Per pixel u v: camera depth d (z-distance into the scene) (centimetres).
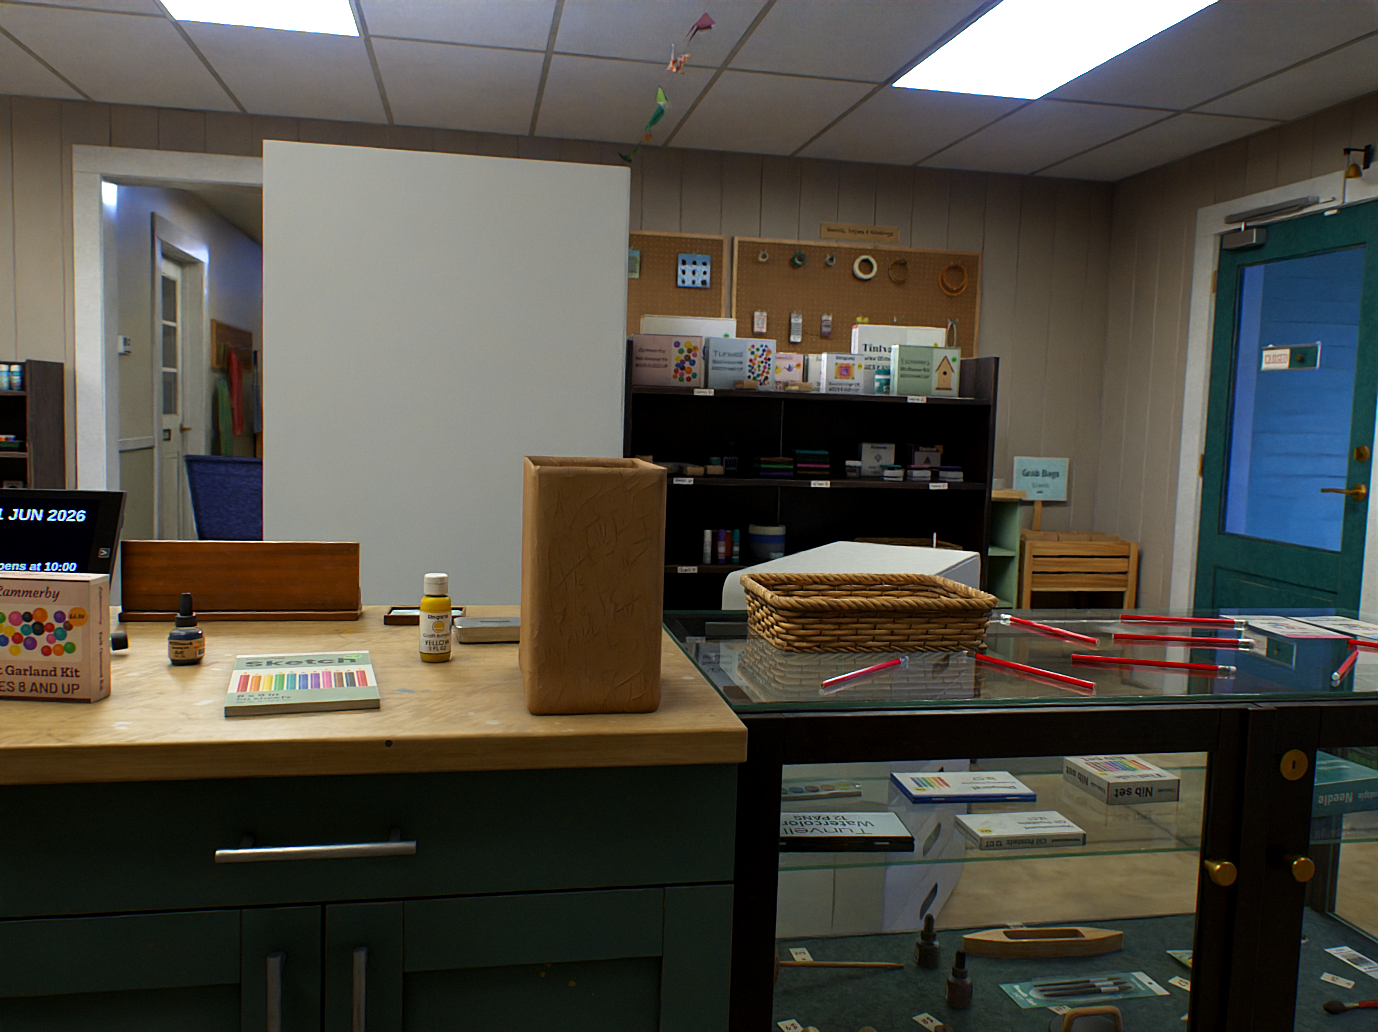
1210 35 346.0
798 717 112.8
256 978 101.8
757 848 113.2
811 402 352.9
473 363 233.3
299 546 149.3
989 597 144.7
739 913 113.4
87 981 99.0
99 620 107.2
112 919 98.9
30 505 142.9
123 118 472.0
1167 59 370.0
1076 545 524.4
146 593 146.2
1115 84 399.2
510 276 233.2
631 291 517.1
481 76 414.1
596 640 107.7
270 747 97.3
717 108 447.6
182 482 707.2
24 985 98.0
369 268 227.6
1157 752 121.0
